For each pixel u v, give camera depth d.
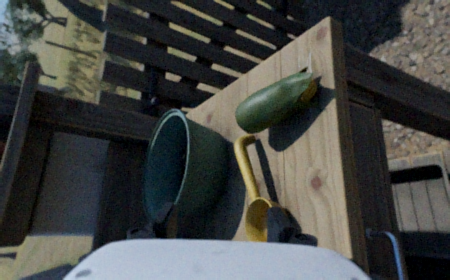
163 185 0.748
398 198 0.933
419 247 0.869
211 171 0.607
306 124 0.484
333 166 0.429
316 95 0.479
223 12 1.421
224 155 0.638
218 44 1.390
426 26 1.271
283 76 0.552
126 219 0.826
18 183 0.764
